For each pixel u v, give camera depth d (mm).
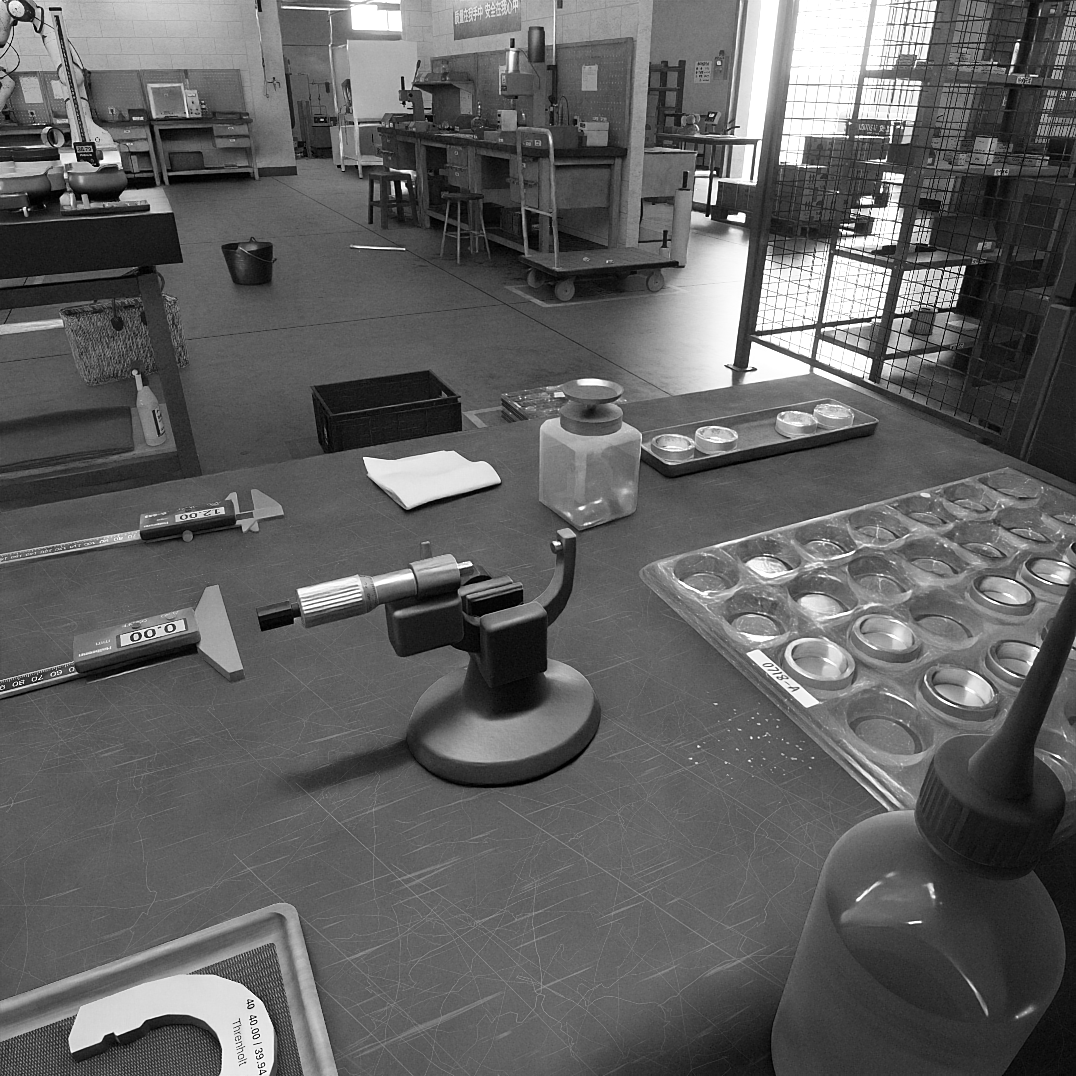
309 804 374
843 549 590
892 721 428
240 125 10426
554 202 4320
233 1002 278
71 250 1778
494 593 389
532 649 379
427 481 646
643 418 819
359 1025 284
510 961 307
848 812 373
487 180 5945
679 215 5387
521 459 726
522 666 382
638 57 4677
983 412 2675
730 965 306
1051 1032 281
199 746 406
